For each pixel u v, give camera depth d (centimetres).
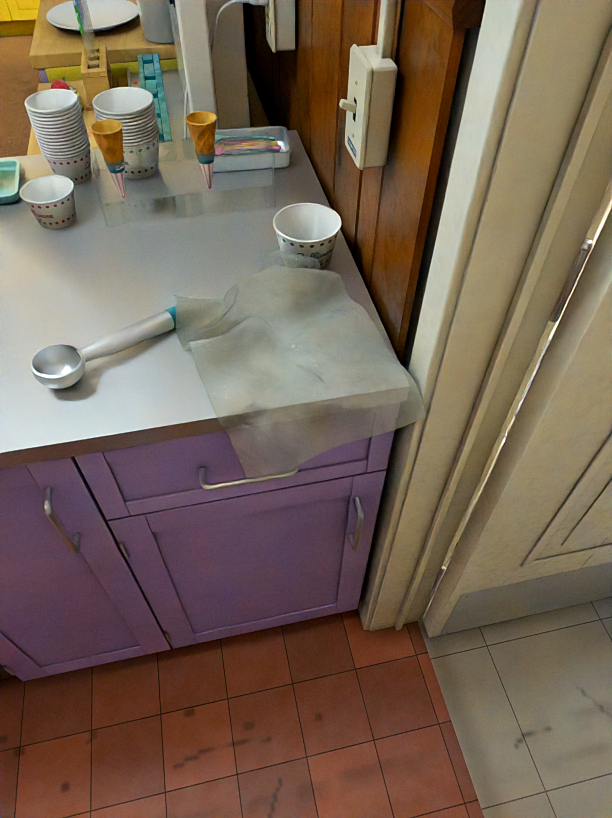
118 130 88.6
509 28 44.5
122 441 72.4
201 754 128.0
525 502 95.5
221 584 113.7
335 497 96.5
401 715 133.2
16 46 382.8
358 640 143.7
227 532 98.7
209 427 74.0
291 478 89.2
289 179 108.7
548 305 67.7
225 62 119.2
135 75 159.0
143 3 154.2
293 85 121.6
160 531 93.7
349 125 72.3
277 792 123.7
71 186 97.6
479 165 52.5
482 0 50.2
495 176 53.0
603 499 100.6
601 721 132.7
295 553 110.3
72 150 101.4
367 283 91.6
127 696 135.3
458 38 52.4
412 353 77.6
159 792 123.5
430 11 55.7
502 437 89.0
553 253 61.7
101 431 71.3
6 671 126.9
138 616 115.4
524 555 113.9
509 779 125.5
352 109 68.6
